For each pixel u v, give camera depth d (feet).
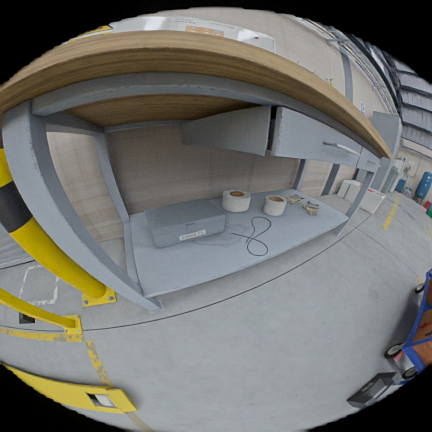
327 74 1.361
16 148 0.169
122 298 1.815
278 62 0.186
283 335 1.383
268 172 3.528
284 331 1.438
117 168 2.064
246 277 2.317
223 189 3.357
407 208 6.235
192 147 2.372
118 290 1.035
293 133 0.681
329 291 1.940
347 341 1.027
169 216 1.948
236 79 0.361
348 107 0.424
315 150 0.848
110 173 1.844
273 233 2.262
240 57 0.164
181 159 2.464
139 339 1.269
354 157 1.152
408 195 10.472
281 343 1.272
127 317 1.546
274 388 0.592
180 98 0.673
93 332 1.172
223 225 2.172
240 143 0.954
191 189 3.017
